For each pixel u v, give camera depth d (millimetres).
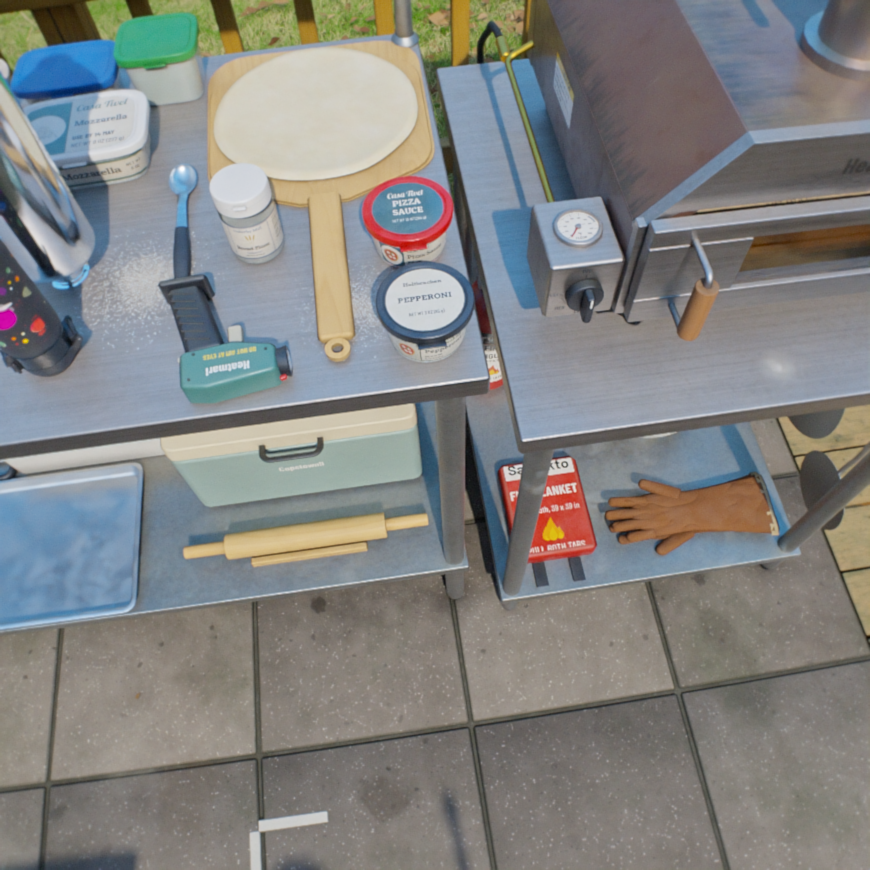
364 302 843
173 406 783
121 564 1393
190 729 1474
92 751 1457
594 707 1476
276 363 765
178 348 820
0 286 676
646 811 1379
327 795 1409
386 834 1373
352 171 931
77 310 851
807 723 1445
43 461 1453
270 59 1066
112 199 938
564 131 949
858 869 1318
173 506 1450
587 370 885
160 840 1376
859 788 1384
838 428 1764
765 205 874
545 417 856
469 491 1713
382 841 1368
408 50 1066
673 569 1484
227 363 761
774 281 811
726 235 727
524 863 1343
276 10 3484
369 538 1373
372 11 3352
